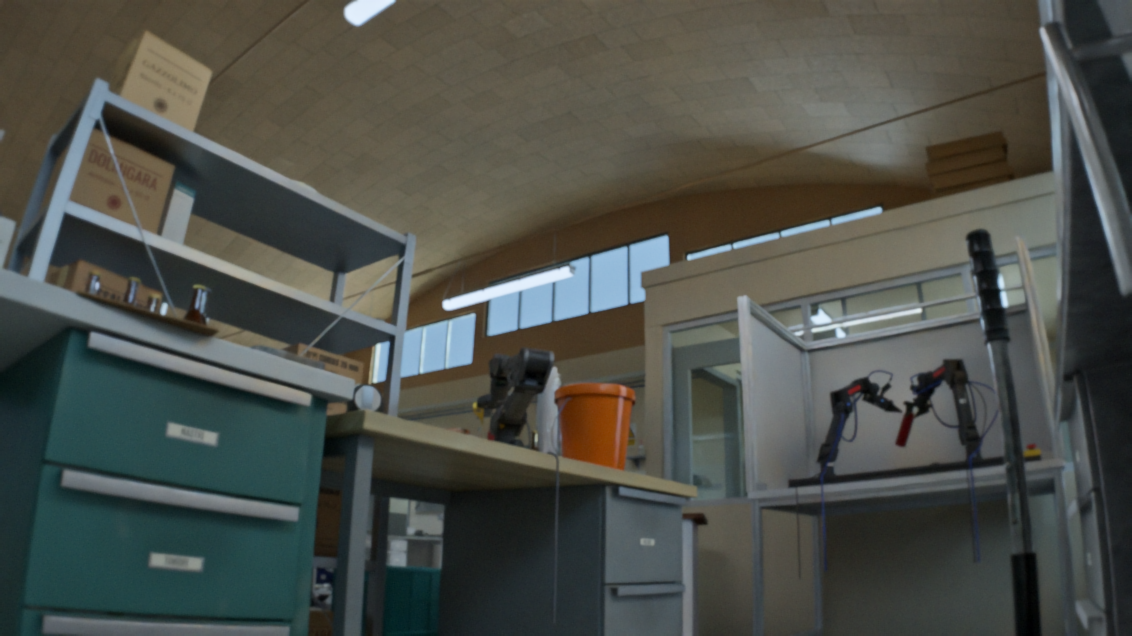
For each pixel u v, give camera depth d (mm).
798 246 4361
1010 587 3095
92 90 1577
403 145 8074
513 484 2068
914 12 4435
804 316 4264
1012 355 3341
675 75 6378
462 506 2271
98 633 824
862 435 3724
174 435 1011
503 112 7456
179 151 1858
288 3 5817
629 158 8170
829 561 3701
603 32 5934
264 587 1084
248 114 7280
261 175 2001
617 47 6120
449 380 10498
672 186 8717
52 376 901
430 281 11189
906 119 5878
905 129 6052
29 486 853
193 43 6190
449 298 6681
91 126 1568
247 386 1112
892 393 3688
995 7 3982
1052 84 417
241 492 1090
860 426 3746
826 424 3869
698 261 4778
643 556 2065
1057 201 575
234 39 6213
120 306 948
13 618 782
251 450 1121
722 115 6898
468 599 2144
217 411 1083
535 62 6545
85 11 5566
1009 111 5027
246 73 6686
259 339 11243
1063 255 641
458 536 2244
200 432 1050
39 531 810
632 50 6121
